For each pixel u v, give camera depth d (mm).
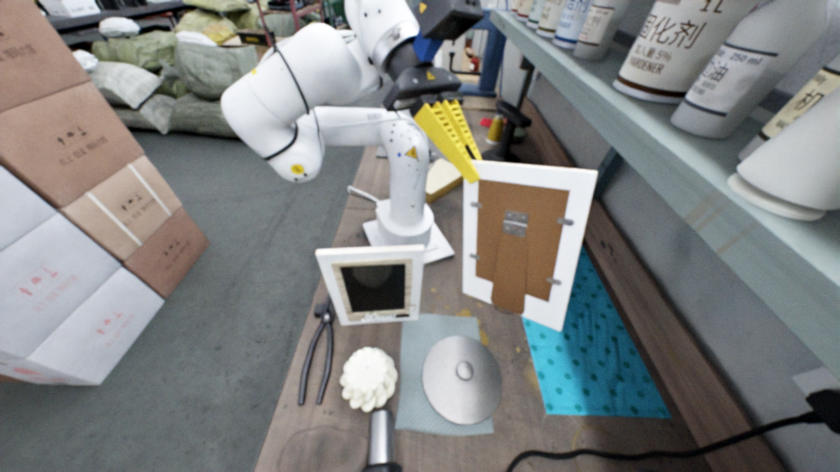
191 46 2160
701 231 234
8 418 1025
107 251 1131
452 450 411
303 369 465
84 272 1039
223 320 1339
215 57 2232
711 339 450
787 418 321
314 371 477
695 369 442
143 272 1271
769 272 188
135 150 1201
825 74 219
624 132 329
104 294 1111
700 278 472
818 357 163
